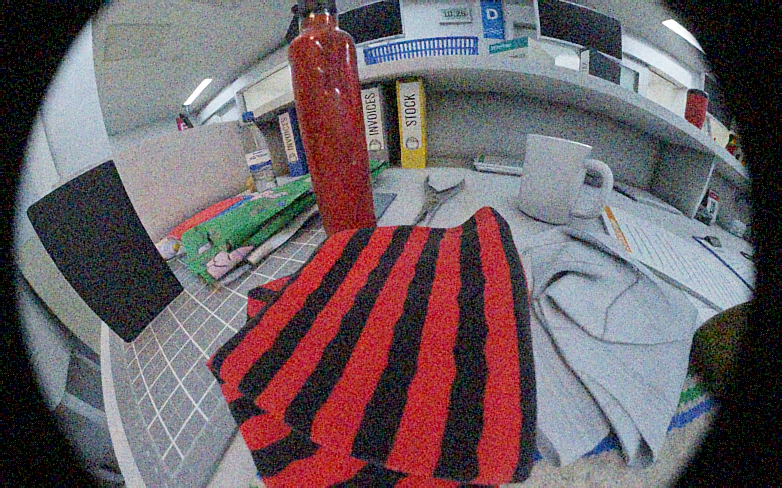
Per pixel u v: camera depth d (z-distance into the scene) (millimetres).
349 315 83
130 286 76
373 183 347
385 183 338
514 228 171
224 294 123
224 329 95
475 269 87
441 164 469
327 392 52
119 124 1009
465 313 71
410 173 393
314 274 104
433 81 350
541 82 231
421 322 74
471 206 222
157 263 102
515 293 71
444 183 313
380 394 52
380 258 120
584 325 61
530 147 158
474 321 67
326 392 52
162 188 282
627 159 312
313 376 58
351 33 585
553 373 54
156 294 100
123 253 71
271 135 576
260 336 70
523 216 191
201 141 356
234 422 50
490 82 311
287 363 63
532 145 153
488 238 97
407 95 341
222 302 115
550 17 281
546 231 150
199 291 126
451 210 216
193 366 69
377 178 378
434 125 535
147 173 235
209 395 58
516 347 55
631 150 288
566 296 72
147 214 254
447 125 522
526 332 60
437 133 547
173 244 150
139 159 206
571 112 342
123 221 69
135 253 81
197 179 375
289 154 513
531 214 183
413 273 101
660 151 213
